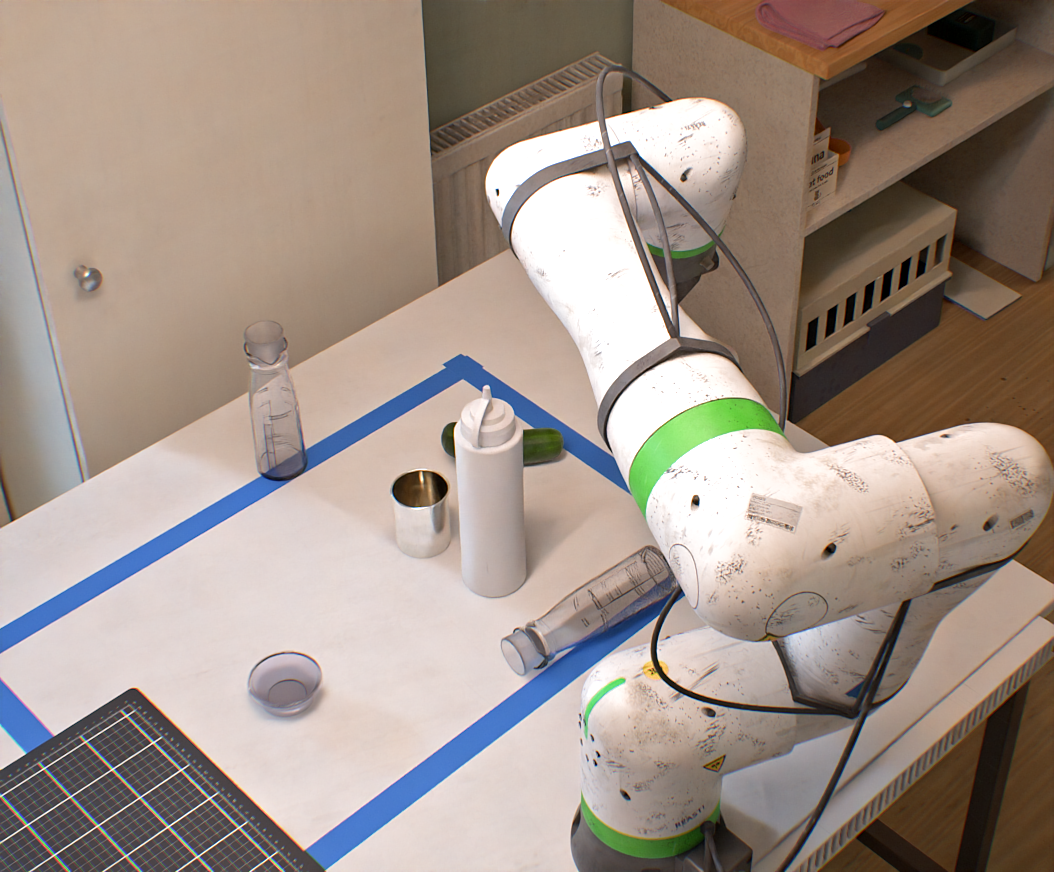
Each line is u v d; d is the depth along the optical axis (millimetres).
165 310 2345
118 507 2195
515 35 3013
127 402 2374
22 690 1976
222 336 2439
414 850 1817
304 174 2405
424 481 2136
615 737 1643
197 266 2349
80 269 2211
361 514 2186
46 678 1989
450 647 2024
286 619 2056
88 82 2098
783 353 3287
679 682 1656
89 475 2387
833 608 1316
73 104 2098
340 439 2290
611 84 3097
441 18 2875
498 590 2073
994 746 2247
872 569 1310
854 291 3451
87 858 1806
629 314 1453
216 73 2223
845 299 3442
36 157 2096
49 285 2195
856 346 3560
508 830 1836
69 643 2028
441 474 2118
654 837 1711
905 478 1324
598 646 2025
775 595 1288
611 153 1428
